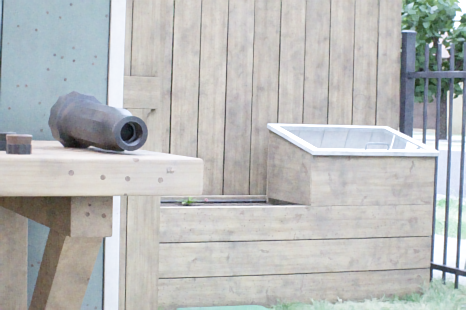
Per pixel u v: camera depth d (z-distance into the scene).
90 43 1.335
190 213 5.063
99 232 0.990
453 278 5.971
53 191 0.942
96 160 0.956
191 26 5.693
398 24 6.160
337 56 6.027
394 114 6.179
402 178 5.481
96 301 1.354
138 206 3.223
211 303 5.125
